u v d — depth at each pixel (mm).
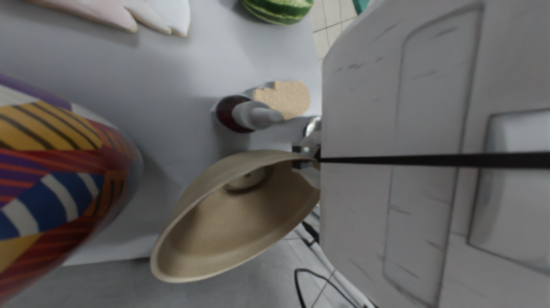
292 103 166
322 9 792
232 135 147
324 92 71
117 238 126
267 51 127
